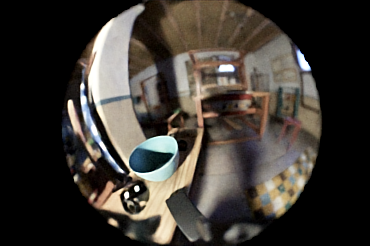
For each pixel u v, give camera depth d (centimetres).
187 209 9.6
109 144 26.3
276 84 113.3
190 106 299.6
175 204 11.0
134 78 275.4
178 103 301.8
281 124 99.2
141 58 162.1
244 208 20.6
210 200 38.6
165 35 94.5
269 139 80.6
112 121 26.2
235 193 37.6
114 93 26.3
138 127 47.6
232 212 21.8
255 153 71.0
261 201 17.3
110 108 24.7
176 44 147.5
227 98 77.7
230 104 84.9
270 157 52.6
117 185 9.9
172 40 123.2
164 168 14.1
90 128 12.5
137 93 303.2
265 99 65.9
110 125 24.7
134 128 43.5
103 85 17.4
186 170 24.0
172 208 9.8
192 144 39.6
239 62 101.0
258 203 17.4
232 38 100.4
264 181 33.0
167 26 63.8
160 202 11.9
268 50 69.8
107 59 12.8
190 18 47.0
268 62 103.6
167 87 280.1
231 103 83.5
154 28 57.8
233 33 81.3
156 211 8.8
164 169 14.1
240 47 139.4
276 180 24.0
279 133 79.0
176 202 11.6
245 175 50.6
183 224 5.5
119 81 28.1
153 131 215.3
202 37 121.8
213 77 235.9
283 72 63.0
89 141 39.3
